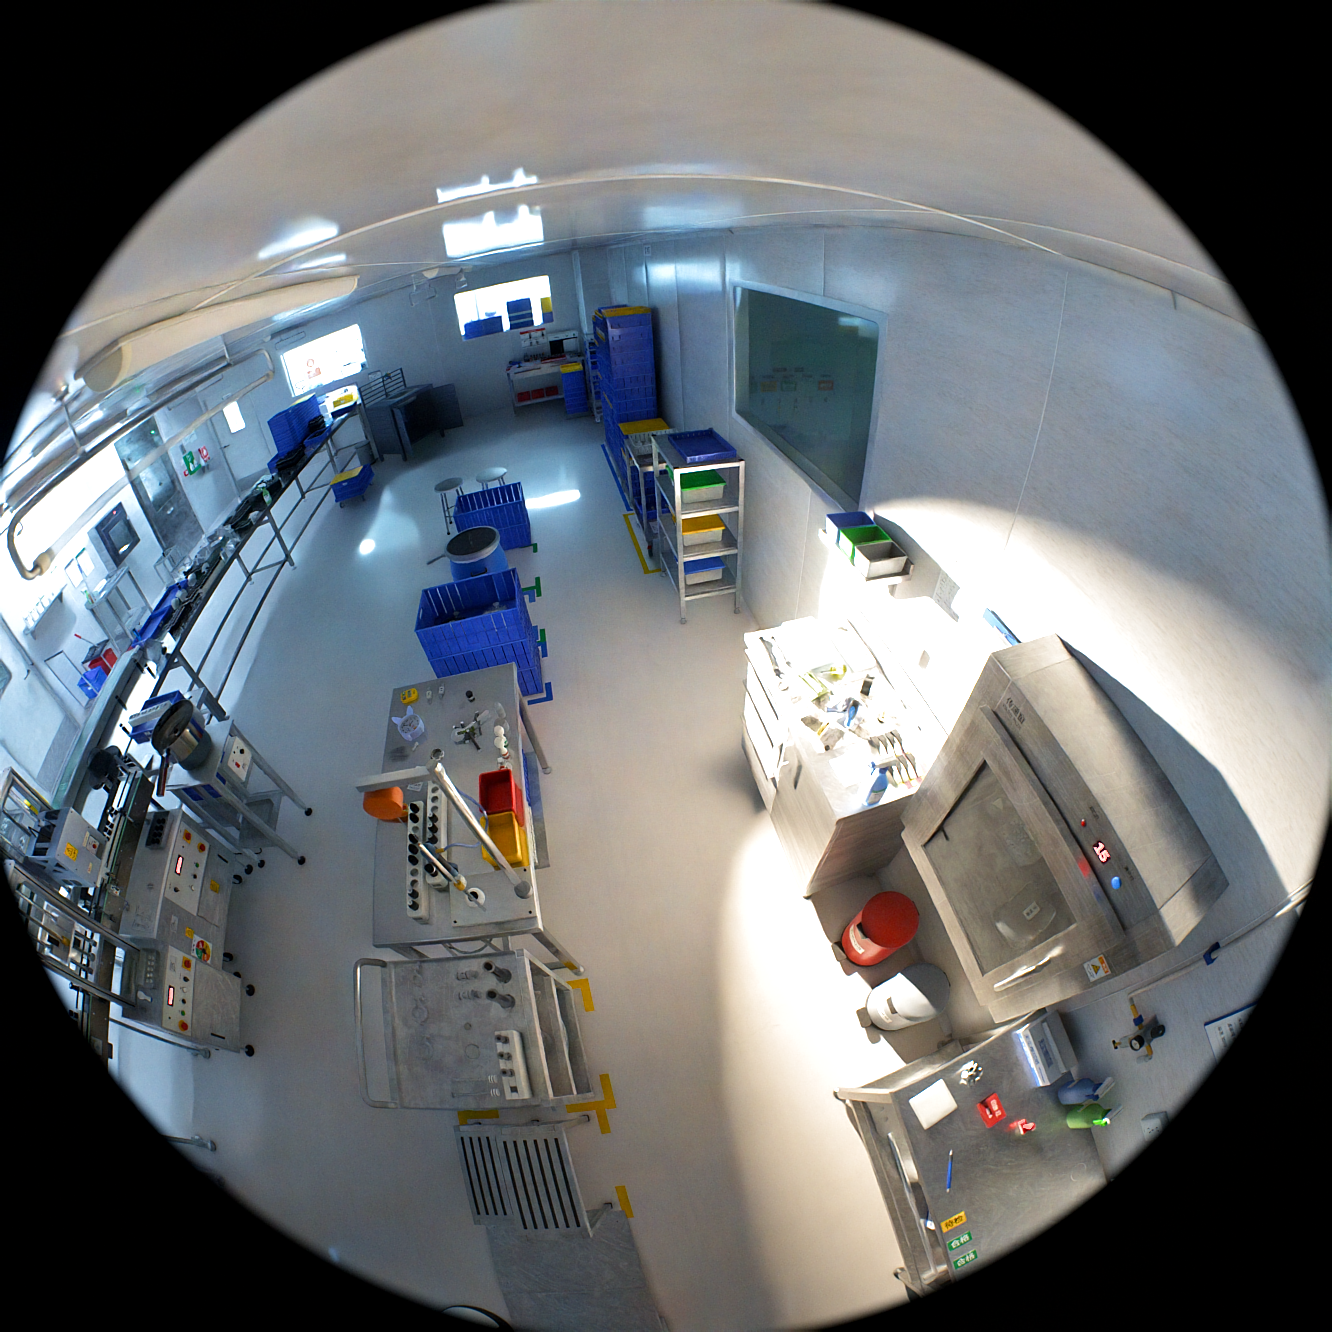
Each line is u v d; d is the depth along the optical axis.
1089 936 0.696
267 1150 1.153
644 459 3.792
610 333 4.003
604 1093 1.624
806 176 0.474
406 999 1.248
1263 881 0.428
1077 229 0.339
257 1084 1.413
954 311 1.042
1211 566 0.563
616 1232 1.136
